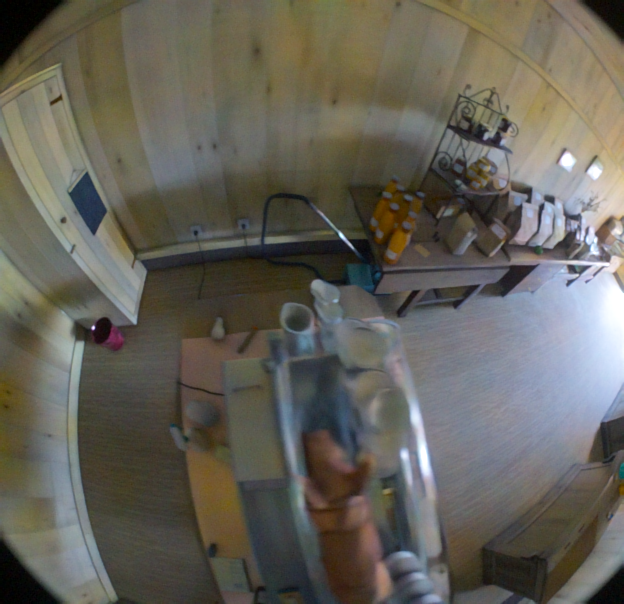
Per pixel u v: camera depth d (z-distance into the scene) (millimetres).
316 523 257
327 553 227
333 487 272
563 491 1112
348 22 684
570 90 731
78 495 826
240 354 1077
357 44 815
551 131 1195
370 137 1410
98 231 1212
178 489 1196
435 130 1367
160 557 828
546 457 1487
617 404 1647
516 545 840
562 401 1822
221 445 831
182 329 1094
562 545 445
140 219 1554
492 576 782
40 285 983
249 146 1330
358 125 1320
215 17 531
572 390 1902
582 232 2046
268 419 638
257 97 1046
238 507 733
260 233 2047
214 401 953
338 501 263
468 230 1354
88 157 927
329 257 2365
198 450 740
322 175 1648
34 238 694
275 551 445
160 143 1106
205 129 1138
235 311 1182
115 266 1469
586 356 2198
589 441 1524
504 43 618
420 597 196
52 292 1092
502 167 1656
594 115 822
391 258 1358
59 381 1134
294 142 1374
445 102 1155
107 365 1532
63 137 618
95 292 1270
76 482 884
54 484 644
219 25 583
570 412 1749
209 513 692
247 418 631
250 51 778
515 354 2075
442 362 1951
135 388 1503
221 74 858
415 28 692
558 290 2764
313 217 2005
